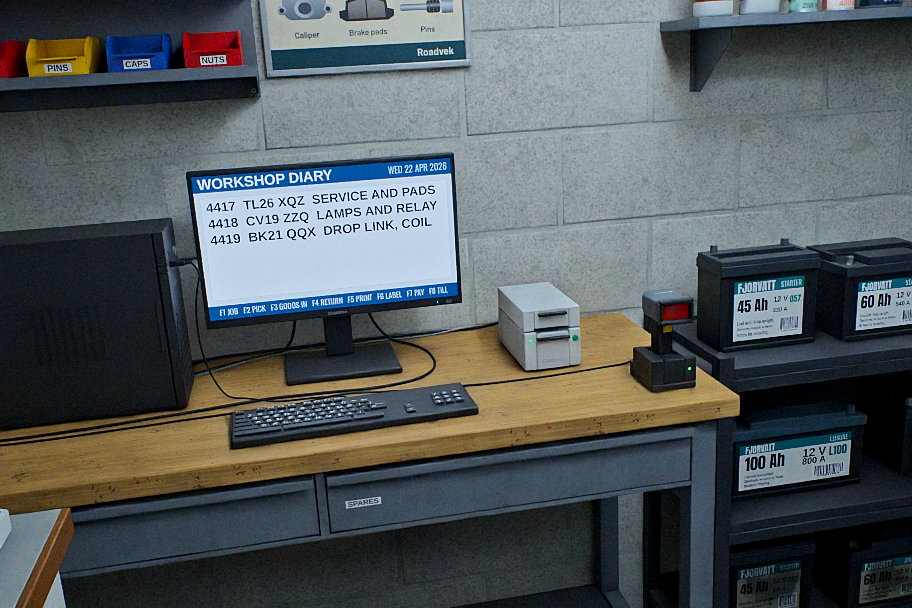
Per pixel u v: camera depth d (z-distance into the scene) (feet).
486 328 7.021
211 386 6.077
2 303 5.296
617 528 7.545
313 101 6.381
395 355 6.357
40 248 5.260
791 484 6.900
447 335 6.900
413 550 7.449
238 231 5.915
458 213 6.797
